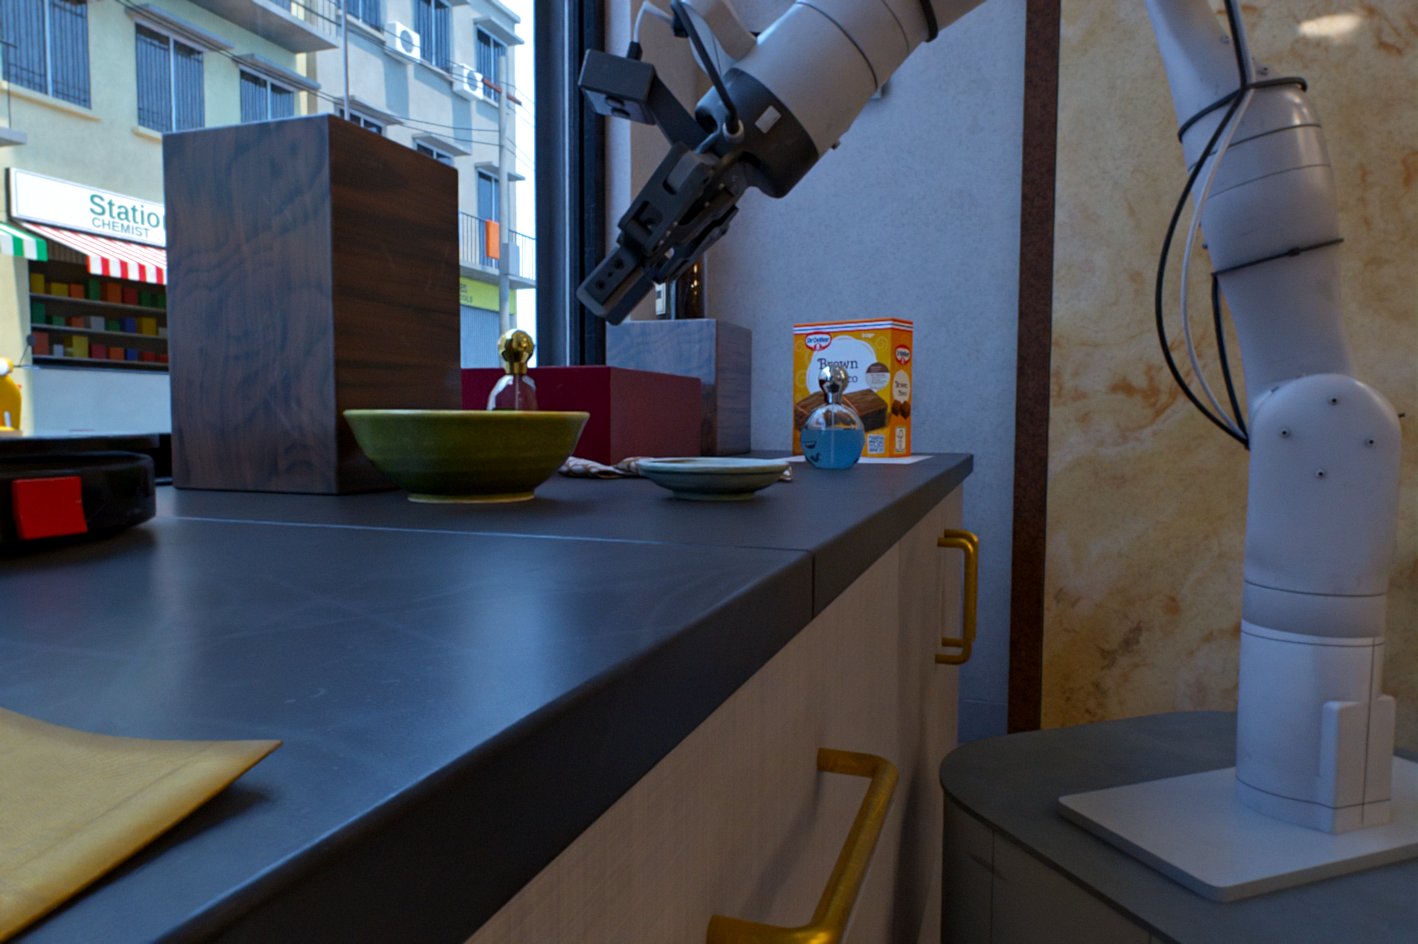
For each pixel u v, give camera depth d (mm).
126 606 248
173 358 629
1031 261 1357
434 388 684
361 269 606
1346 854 637
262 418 607
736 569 314
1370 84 1212
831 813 481
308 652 201
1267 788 698
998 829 703
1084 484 1353
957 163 1696
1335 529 663
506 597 263
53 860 104
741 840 325
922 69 1706
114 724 153
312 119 580
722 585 284
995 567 1716
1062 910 643
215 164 607
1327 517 665
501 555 343
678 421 1050
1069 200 1337
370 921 118
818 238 1786
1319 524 668
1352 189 1226
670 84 1710
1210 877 604
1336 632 667
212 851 109
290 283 593
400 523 444
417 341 664
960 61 1684
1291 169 677
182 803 116
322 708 162
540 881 189
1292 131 677
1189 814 701
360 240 605
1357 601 664
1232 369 1283
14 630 220
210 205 611
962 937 753
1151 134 1298
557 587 279
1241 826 680
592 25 1514
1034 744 879
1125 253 1318
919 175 1719
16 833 110
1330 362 721
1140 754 854
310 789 127
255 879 103
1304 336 722
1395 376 1222
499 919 174
